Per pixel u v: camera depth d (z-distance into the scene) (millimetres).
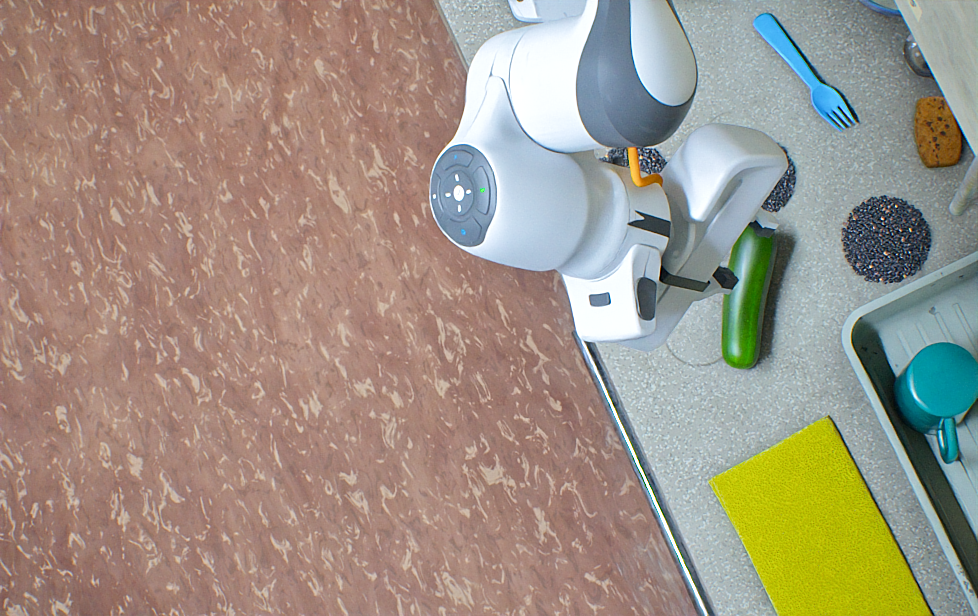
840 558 1932
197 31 3104
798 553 1937
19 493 2965
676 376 1996
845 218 2016
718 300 2009
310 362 2970
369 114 3048
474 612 2867
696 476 1972
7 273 3044
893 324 1976
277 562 2908
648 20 1324
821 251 2011
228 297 3004
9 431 2988
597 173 1417
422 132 3034
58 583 2930
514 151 1362
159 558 2925
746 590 1943
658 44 1322
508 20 2096
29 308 3028
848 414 1972
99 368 2997
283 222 3022
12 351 3016
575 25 1344
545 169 1368
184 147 3063
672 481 1973
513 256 1376
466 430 2927
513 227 1351
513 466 2909
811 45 2060
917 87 2040
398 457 2927
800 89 2051
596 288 1451
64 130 3088
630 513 2879
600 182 1411
